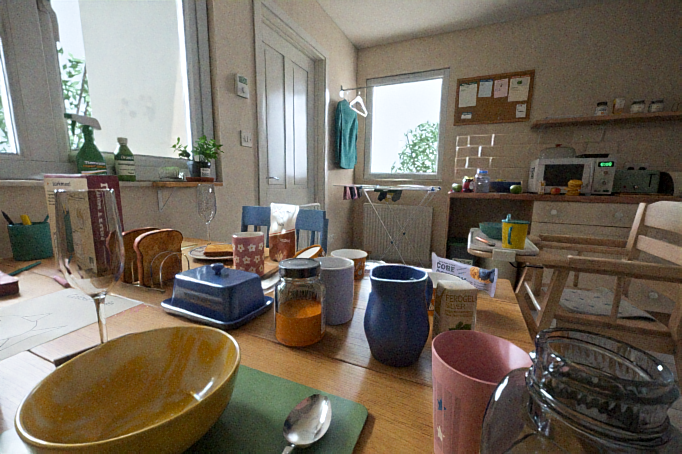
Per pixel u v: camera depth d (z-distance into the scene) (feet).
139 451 0.613
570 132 8.077
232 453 0.797
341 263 1.720
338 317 1.546
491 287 1.959
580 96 7.903
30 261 2.638
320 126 8.420
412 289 1.132
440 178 9.782
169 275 2.127
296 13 6.779
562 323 2.937
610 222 6.542
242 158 5.581
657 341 2.656
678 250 2.760
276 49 6.662
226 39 5.013
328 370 1.178
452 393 0.695
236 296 1.517
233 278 1.620
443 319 1.196
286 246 2.606
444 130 9.522
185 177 4.407
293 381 1.085
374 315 1.188
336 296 1.522
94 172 3.386
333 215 9.513
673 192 6.645
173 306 1.664
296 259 1.449
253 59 5.636
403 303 1.138
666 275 2.464
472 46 8.762
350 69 9.789
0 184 2.721
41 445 0.575
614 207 6.477
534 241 3.785
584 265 2.683
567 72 7.944
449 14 8.036
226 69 5.063
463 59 8.905
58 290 1.974
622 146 7.680
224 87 5.055
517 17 8.144
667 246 2.914
